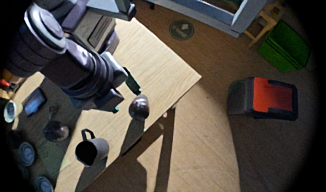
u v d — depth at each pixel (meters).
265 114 0.891
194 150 1.285
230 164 1.243
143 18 1.598
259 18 1.371
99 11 0.346
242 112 0.992
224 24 0.215
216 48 1.480
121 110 0.499
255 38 1.311
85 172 0.460
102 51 0.498
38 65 0.100
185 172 1.250
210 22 0.228
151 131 1.337
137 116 0.426
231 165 1.241
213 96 1.378
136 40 0.552
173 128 1.334
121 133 0.482
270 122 1.299
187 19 1.569
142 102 0.434
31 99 0.508
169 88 0.507
